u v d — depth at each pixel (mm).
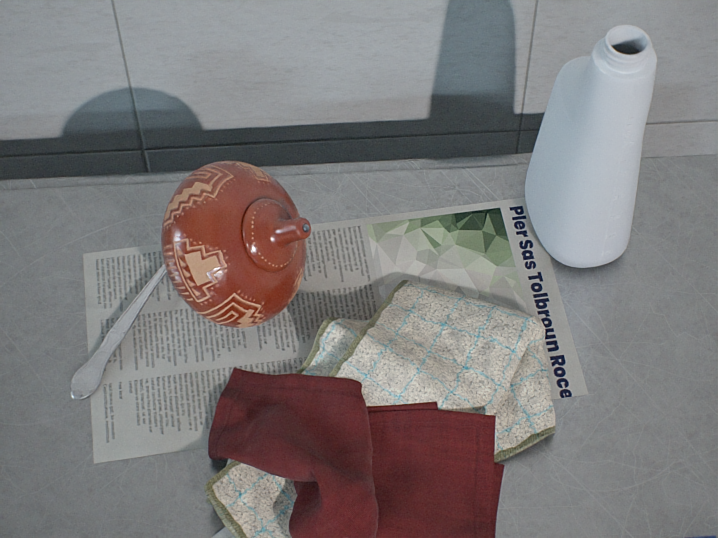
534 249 933
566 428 857
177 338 896
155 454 849
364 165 1050
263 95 1071
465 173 971
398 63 1051
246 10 997
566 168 859
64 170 1130
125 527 822
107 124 1087
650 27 1035
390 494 816
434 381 840
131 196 961
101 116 1079
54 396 872
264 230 845
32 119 1078
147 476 841
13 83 1044
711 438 852
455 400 838
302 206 955
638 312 905
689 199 956
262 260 846
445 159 1053
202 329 899
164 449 851
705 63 1071
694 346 890
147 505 830
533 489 834
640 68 784
